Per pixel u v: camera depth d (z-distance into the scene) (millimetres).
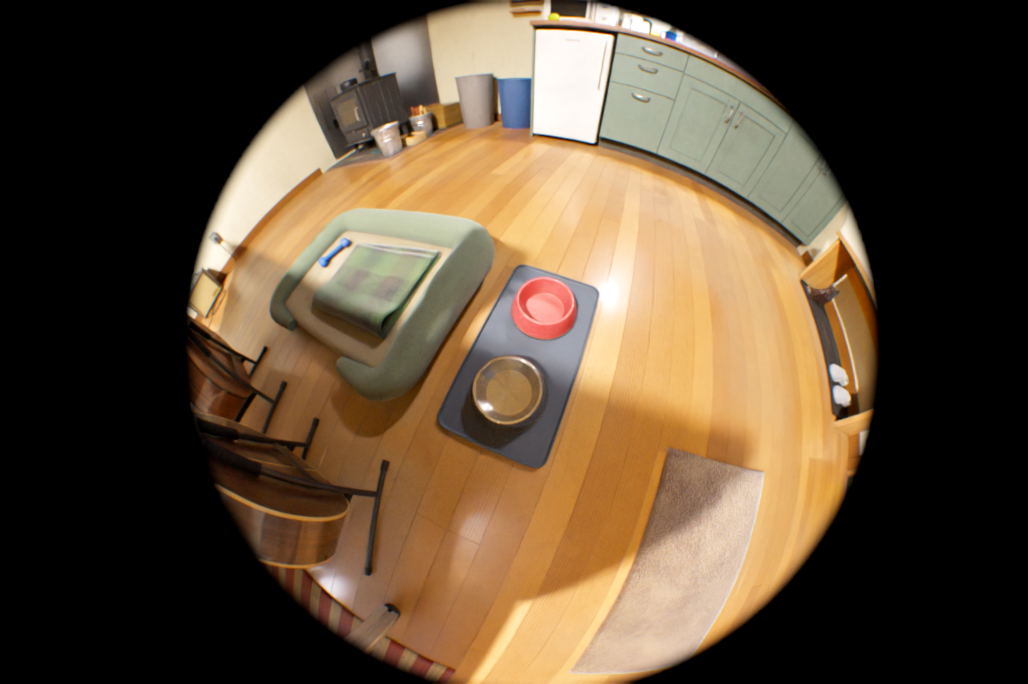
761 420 470
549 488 420
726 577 273
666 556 332
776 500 354
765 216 1021
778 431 449
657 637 218
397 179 999
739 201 1073
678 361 549
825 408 464
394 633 213
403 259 559
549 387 510
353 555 306
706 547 328
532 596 309
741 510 357
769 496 365
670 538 351
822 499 298
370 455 425
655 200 922
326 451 412
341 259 599
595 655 211
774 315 651
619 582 319
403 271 539
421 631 234
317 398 469
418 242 617
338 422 449
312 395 471
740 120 560
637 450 454
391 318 477
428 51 866
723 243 822
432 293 463
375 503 365
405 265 548
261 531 90
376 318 442
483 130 1414
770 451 426
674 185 1055
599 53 598
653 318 605
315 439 421
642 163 1173
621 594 298
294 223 910
